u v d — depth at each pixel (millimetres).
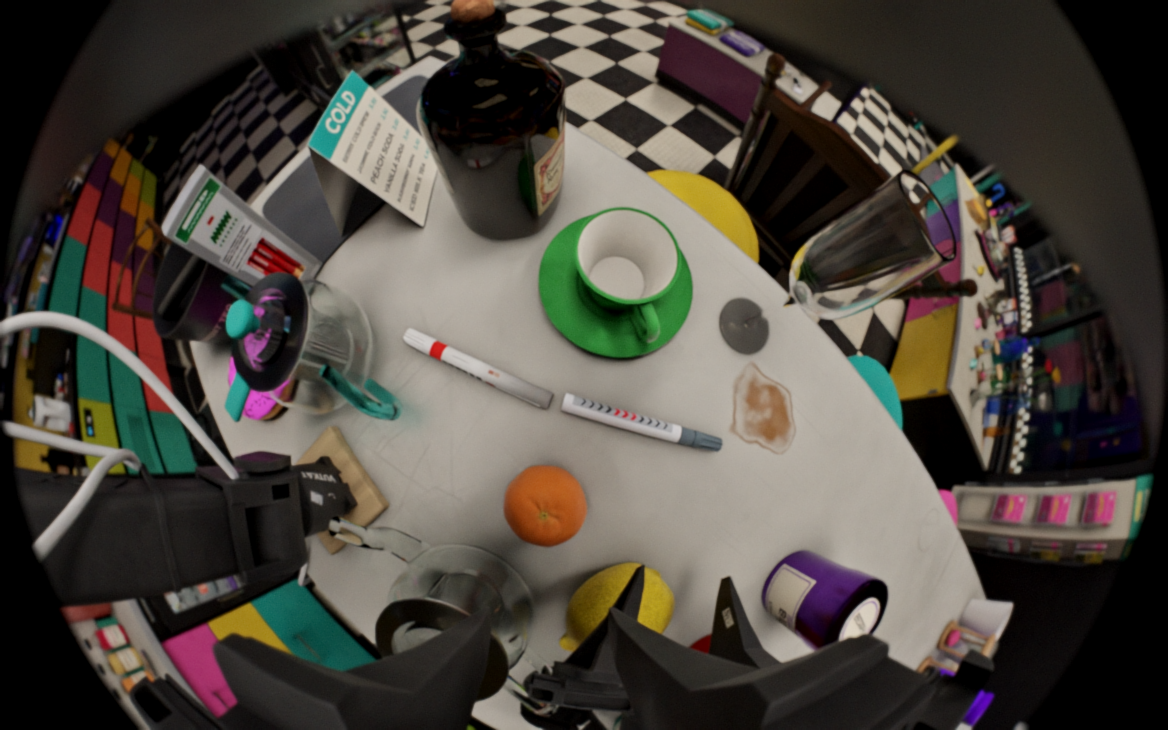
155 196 1155
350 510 230
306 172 317
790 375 299
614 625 80
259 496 118
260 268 212
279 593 703
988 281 959
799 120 471
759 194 936
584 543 256
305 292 179
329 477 217
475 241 309
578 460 272
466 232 311
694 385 291
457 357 269
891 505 273
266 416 235
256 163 1376
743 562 257
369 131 223
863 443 288
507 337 290
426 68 374
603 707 110
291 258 244
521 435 273
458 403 275
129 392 522
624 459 274
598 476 270
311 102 1509
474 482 262
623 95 1563
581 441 275
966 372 802
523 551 251
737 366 298
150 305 862
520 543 252
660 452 277
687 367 295
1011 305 843
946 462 964
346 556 233
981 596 221
